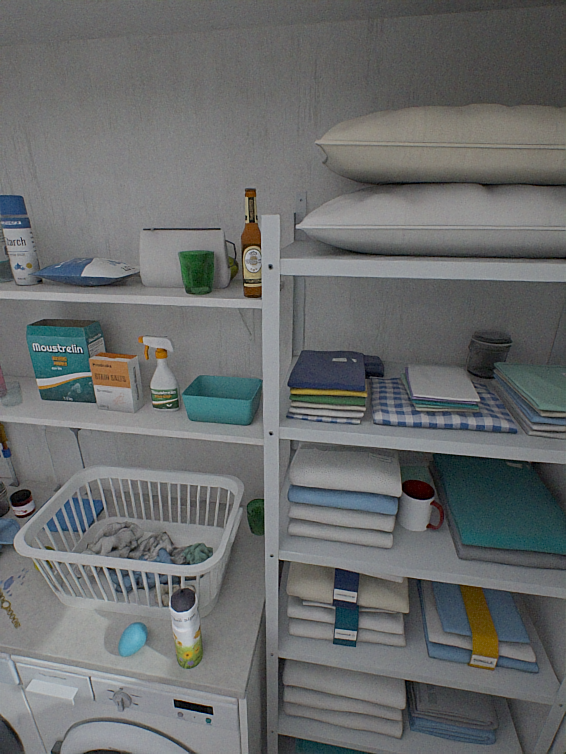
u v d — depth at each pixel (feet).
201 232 3.294
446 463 3.751
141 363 4.388
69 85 3.475
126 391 3.785
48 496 5.027
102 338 4.085
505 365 3.097
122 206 3.786
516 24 2.841
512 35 2.867
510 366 3.071
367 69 3.081
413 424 2.645
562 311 3.458
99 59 3.362
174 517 4.684
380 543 3.057
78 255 4.044
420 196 2.232
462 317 3.643
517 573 2.915
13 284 3.603
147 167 3.618
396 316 3.739
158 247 3.343
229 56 3.200
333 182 3.410
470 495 3.289
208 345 4.172
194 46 3.215
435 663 3.446
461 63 2.973
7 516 4.700
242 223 3.661
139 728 3.449
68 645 3.309
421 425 2.641
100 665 3.174
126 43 3.286
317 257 2.329
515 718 4.125
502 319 3.592
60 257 4.085
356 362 3.014
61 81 3.474
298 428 2.681
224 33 3.149
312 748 4.305
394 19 2.944
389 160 2.105
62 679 3.391
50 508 3.763
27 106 3.597
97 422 3.700
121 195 3.750
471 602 3.634
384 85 3.101
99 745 3.423
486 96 3.021
